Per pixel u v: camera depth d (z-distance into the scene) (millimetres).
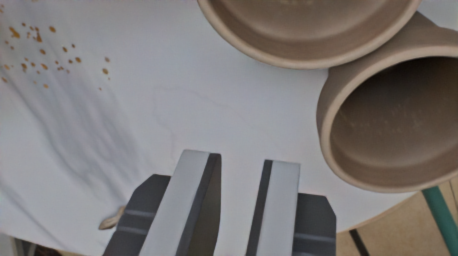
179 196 87
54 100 409
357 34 277
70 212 498
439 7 367
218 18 255
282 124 434
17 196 481
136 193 93
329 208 91
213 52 385
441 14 370
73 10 358
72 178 467
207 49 383
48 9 357
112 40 375
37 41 373
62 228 514
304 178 478
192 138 441
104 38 374
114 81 399
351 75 284
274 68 397
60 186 474
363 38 273
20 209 493
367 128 366
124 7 359
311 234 86
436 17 372
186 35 375
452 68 341
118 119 424
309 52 279
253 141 445
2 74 391
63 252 1736
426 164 350
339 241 1748
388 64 275
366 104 379
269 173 92
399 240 1758
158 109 419
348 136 351
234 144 447
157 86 404
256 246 78
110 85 402
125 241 83
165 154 452
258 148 451
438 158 347
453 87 345
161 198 92
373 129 367
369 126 368
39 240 525
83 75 394
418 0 252
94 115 420
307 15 293
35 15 360
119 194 483
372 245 1770
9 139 434
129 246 83
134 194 93
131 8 359
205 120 428
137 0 355
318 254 82
